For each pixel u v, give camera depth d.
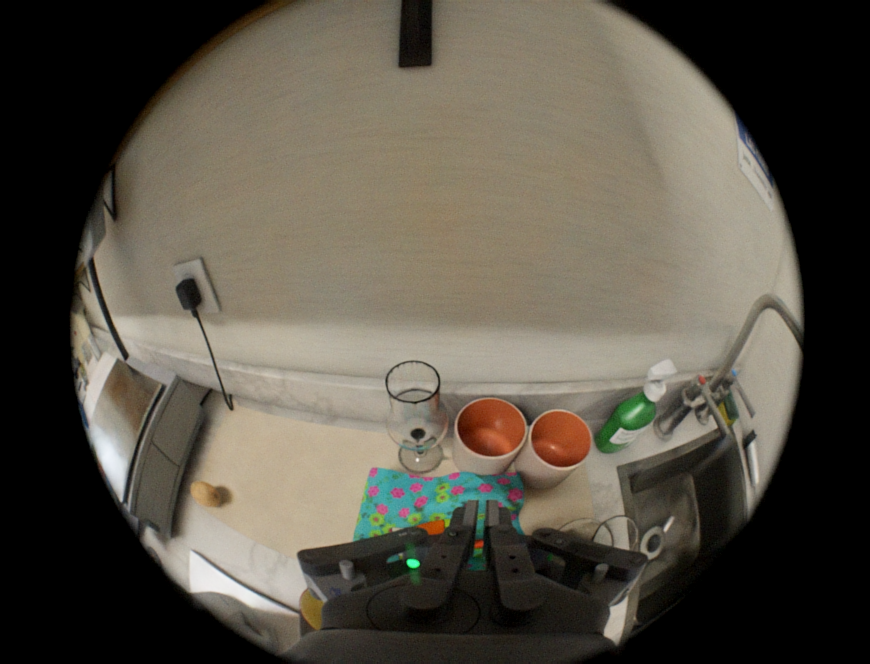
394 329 0.293
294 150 0.174
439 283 0.256
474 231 0.222
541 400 0.329
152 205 0.172
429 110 0.158
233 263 0.244
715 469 0.270
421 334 0.296
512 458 0.274
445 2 0.079
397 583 0.056
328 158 0.182
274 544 0.207
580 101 0.135
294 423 0.362
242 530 0.206
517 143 0.170
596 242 0.216
